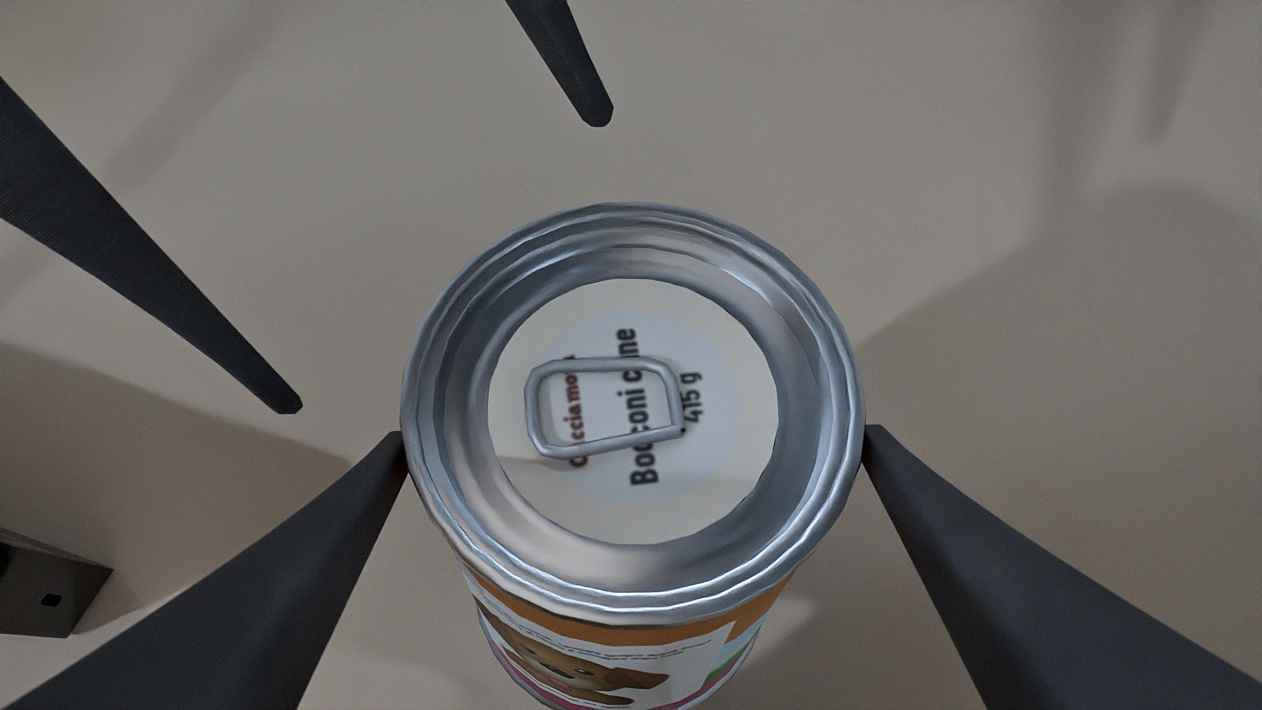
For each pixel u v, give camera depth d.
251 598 0.114
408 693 0.300
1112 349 0.362
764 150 0.386
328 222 0.361
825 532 0.156
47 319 0.339
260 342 0.341
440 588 0.313
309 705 0.297
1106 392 0.355
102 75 0.379
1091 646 0.102
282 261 0.354
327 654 0.303
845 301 0.363
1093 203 0.387
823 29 0.411
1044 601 0.111
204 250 0.353
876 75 0.404
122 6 0.392
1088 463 0.344
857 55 0.407
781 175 0.382
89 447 0.323
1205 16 0.429
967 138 0.395
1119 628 0.105
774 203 0.377
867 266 0.369
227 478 0.322
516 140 0.380
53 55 0.381
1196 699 0.092
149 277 0.139
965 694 0.311
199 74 0.382
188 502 0.318
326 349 0.342
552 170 0.376
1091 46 0.418
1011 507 0.336
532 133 0.382
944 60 0.409
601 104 0.176
